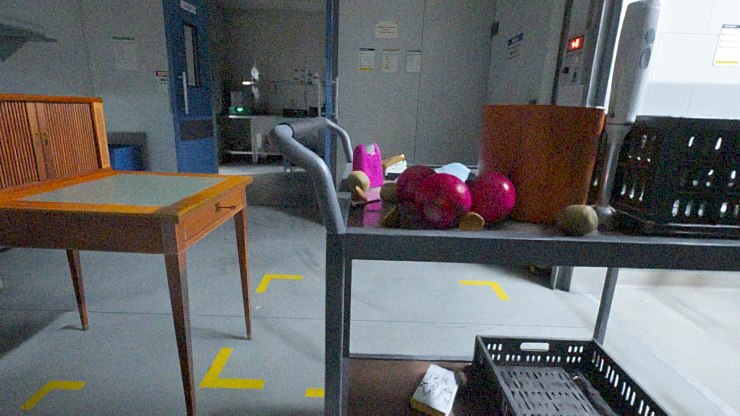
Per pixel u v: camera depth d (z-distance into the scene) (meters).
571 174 0.557
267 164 6.915
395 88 3.725
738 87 2.092
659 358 1.680
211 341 1.693
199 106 3.522
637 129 0.554
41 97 1.231
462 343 1.741
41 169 1.261
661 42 2.035
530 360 1.252
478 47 3.628
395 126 3.817
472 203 0.542
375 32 3.598
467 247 0.489
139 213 0.983
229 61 7.246
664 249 0.489
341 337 0.524
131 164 3.672
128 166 3.626
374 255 0.492
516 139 0.564
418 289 2.255
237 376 1.480
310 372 1.516
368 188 0.740
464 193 0.505
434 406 1.052
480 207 0.535
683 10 1.996
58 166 1.330
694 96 2.105
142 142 3.869
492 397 1.081
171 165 3.927
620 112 0.527
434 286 2.301
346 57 3.655
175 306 1.076
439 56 3.649
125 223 1.019
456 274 2.482
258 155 7.692
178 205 1.069
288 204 4.123
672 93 2.101
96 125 1.483
